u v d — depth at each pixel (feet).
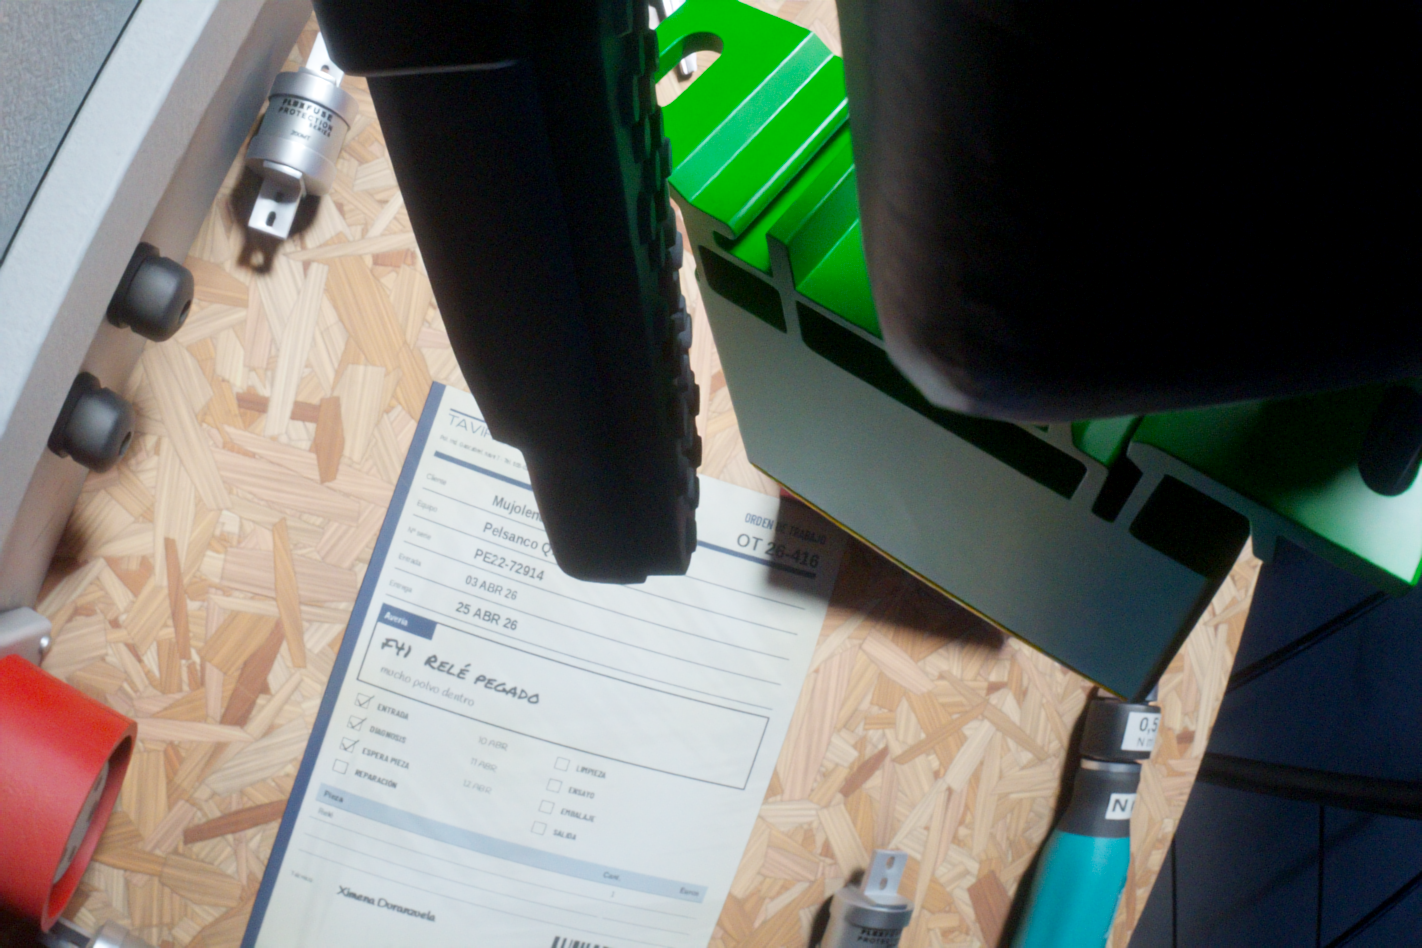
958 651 1.144
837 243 0.267
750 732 1.075
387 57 0.172
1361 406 0.179
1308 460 0.176
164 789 0.945
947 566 0.304
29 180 0.664
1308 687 3.882
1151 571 0.219
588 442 0.233
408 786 0.995
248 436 1.085
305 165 1.094
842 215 0.264
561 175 0.192
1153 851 1.092
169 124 0.752
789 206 0.279
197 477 1.061
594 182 0.192
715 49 0.310
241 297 1.128
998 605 0.296
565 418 0.228
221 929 0.901
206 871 0.922
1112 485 0.226
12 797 0.667
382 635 1.044
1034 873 1.053
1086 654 0.273
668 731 1.061
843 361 0.270
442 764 1.009
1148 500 0.219
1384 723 3.883
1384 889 3.583
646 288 0.216
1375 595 3.341
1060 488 0.230
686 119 0.285
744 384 0.325
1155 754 1.137
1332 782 1.951
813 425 0.307
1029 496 0.240
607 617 1.092
